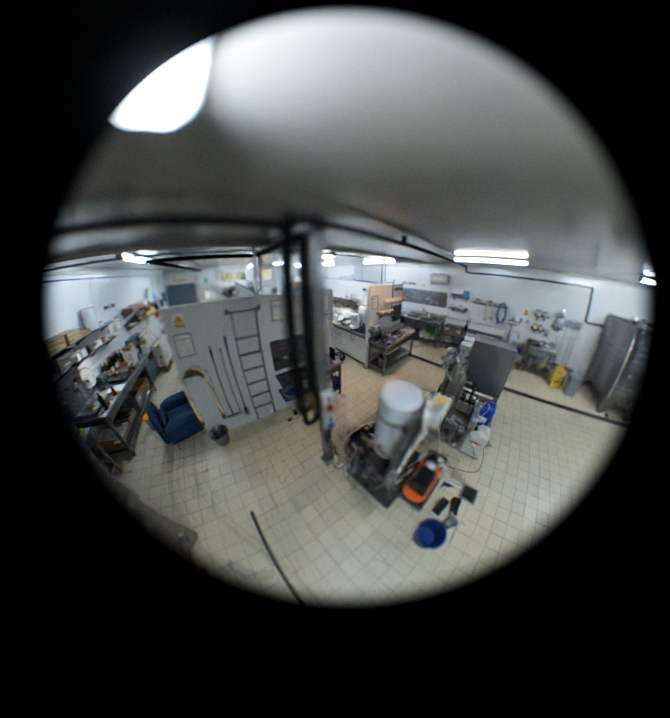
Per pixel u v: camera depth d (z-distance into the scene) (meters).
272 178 0.571
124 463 0.757
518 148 0.248
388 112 0.260
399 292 4.675
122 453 0.857
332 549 0.718
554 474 0.810
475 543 0.543
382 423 1.477
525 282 3.381
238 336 2.067
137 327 2.890
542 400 2.160
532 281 3.224
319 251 1.200
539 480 0.860
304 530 0.888
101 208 0.297
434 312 5.778
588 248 0.687
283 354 2.580
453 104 0.196
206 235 1.307
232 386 2.066
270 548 0.643
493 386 2.230
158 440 1.379
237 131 0.279
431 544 0.672
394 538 0.804
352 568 0.537
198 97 0.138
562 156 0.184
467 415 2.253
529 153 0.244
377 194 0.767
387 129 0.321
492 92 0.130
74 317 0.848
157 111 0.092
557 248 1.004
